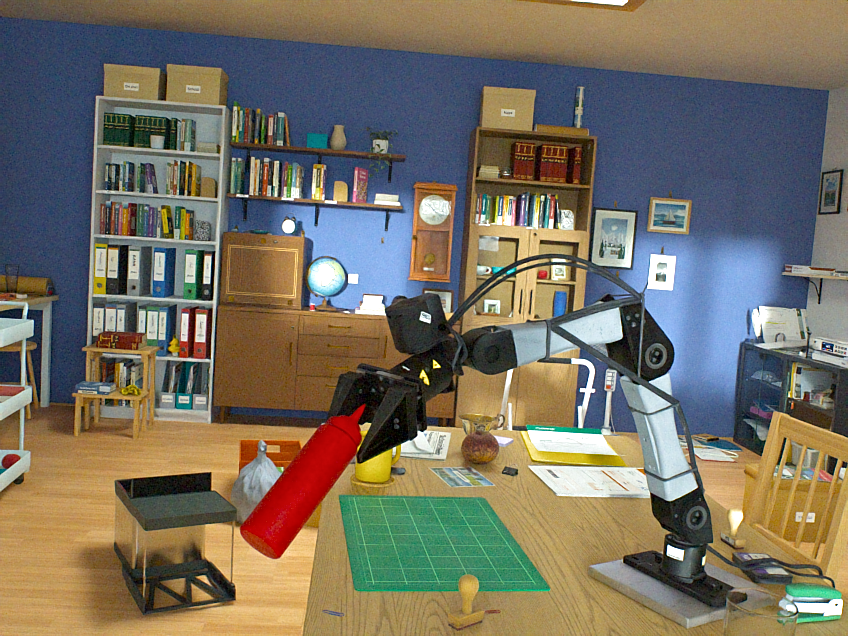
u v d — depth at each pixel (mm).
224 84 5290
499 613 1151
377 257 5625
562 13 4398
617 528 1550
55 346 5509
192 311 5345
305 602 2804
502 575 1281
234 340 5226
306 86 5483
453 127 5585
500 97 5295
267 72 5455
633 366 1177
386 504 1591
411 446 2029
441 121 5575
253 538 873
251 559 3143
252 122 5351
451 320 1123
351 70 5497
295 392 5308
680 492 1225
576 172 5428
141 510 2688
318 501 910
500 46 5208
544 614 1157
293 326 5247
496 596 1207
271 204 5536
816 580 1352
